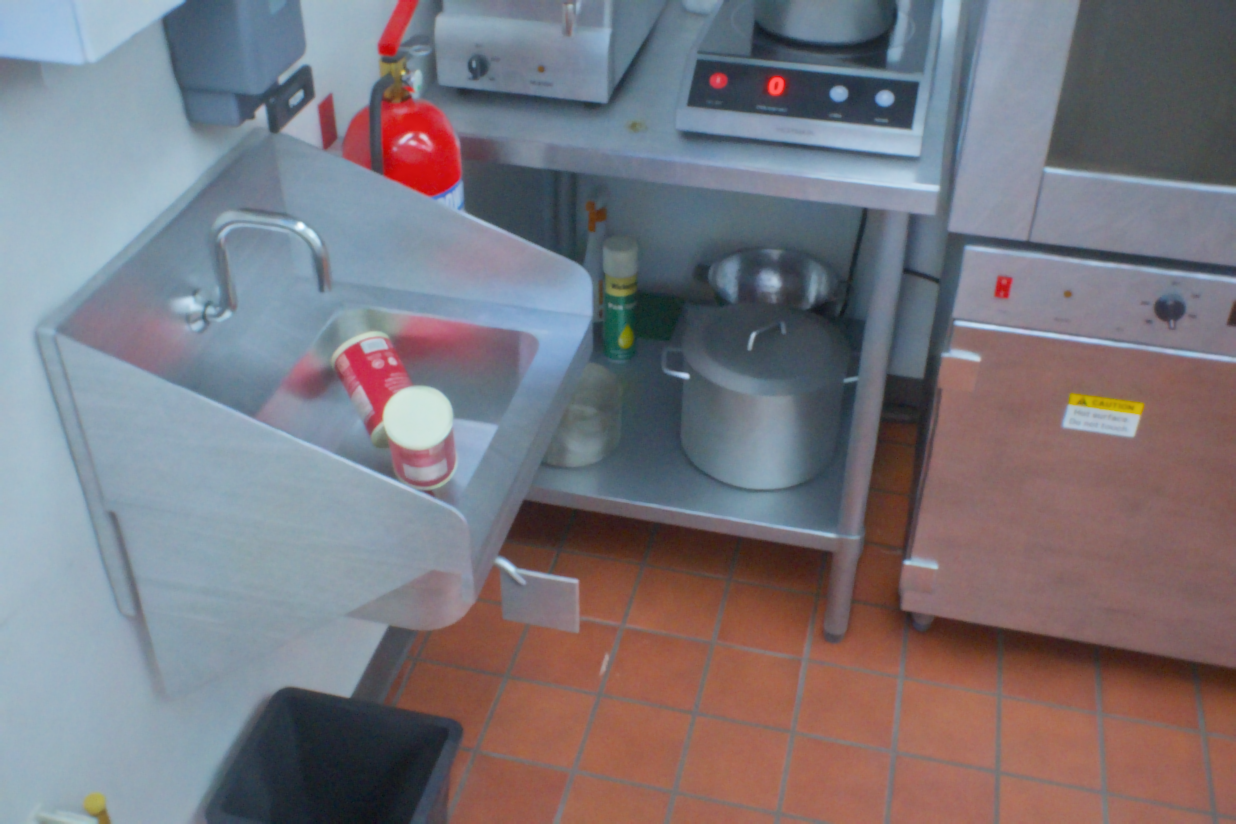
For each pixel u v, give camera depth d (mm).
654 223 2696
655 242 2721
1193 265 1754
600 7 1817
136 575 1339
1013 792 2049
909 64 1790
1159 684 2226
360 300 1556
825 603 2372
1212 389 1825
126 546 1316
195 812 1606
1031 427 1931
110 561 1320
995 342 1864
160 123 1309
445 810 1740
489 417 1589
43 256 1161
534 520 2544
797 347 2194
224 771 1667
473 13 1867
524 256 1505
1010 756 2104
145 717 1455
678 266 2741
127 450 1220
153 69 1283
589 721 2155
